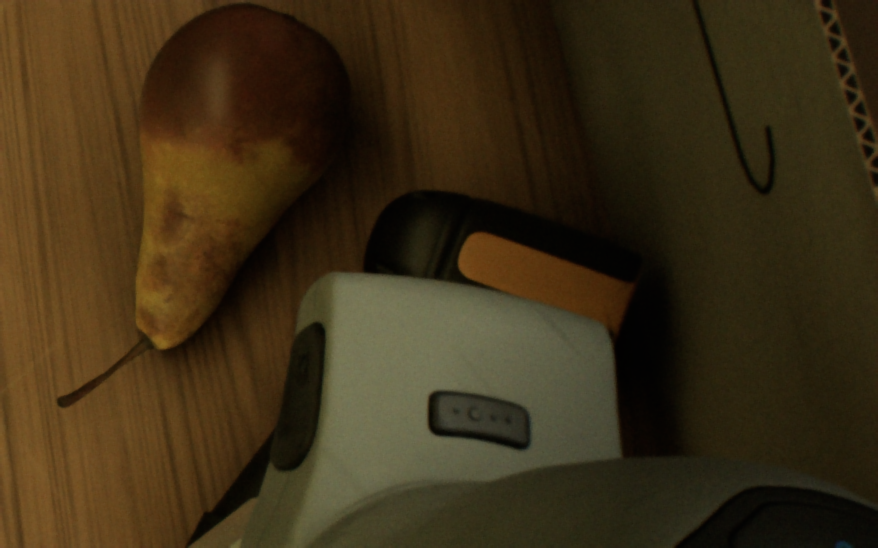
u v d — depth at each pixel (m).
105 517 0.840
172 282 0.831
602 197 0.863
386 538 0.459
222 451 0.844
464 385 0.506
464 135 0.872
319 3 0.889
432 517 0.432
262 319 0.857
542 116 0.872
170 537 0.836
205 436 0.846
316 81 0.815
